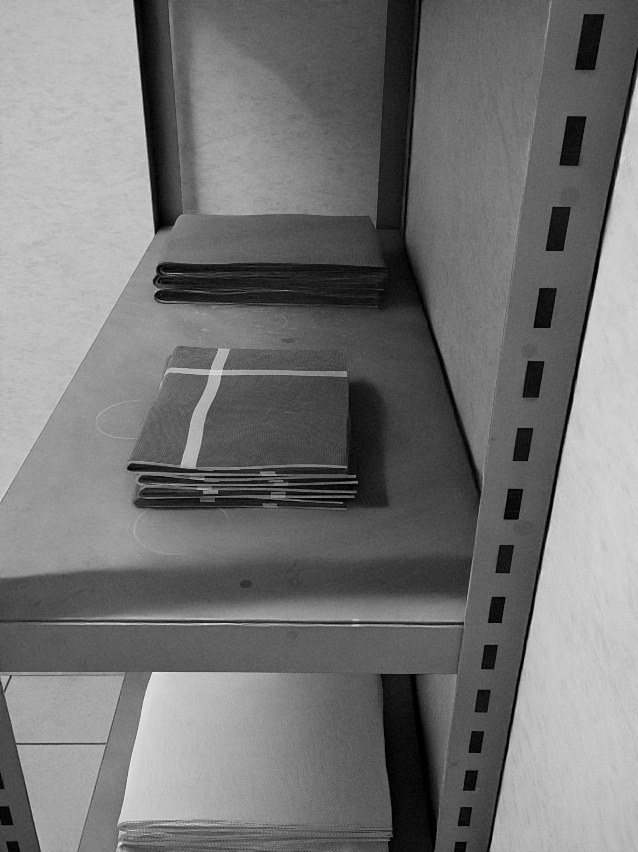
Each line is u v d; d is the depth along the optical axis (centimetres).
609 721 36.7
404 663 51.4
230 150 119.8
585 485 40.0
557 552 44.4
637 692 33.6
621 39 33.8
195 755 83.7
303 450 59.5
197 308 93.5
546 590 46.4
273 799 79.6
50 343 134.8
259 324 89.7
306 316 91.9
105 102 116.6
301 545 56.2
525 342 40.4
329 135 118.9
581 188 36.7
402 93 113.1
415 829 84.6
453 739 54.5
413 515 59.4
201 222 104.3
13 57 113.8
